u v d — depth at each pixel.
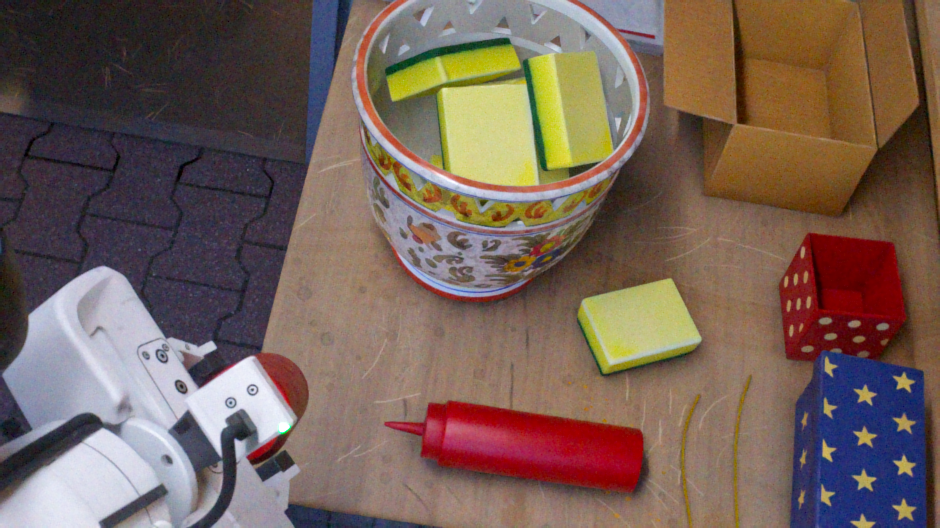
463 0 1.135
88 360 0.596
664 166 1.325
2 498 0.498
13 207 2.245
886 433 1.083
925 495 1.054
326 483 1.086
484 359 1.172
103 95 2.402
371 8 1.396
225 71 2.471
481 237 1.061
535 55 1.180
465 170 1.038
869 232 1.312
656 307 1.189
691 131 1.356
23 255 2.195
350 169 1.271
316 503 1.075
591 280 1.235
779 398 1.189
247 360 0.586
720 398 1.181
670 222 1.286
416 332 1.179
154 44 2.487
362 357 1.158
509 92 1.052
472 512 1.089
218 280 2.218
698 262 1.263
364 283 1.201
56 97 2.386
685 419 1.164
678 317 1.186
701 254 1.269
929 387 1.216
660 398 1.173
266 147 2.380
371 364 1.155
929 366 1.230
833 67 1.396
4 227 2.220
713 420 1.167
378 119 1.023
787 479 1.143
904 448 1.077
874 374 1.115
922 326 1.255
